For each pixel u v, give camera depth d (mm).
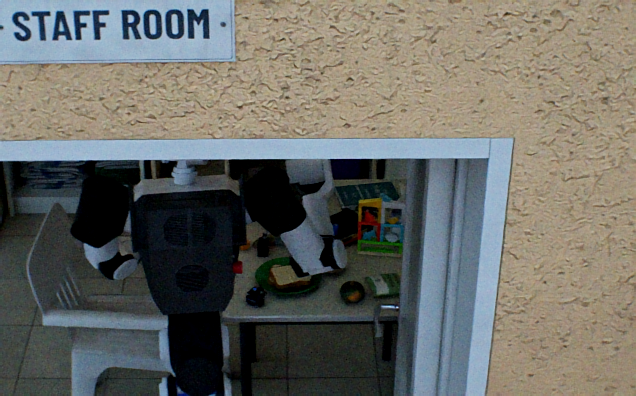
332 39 1480
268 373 4421
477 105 1531
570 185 1595
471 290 1718
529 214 1616
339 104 1525
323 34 1476
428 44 1487
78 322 3676
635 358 1749
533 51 1495
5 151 1543
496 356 1737
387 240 3745
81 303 4019
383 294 3566
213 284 2896
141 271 4991
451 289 1855
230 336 4614
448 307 1872
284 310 3505
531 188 1596
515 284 1674
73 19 1451
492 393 1772
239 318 3481
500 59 1500
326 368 4451
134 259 3175
